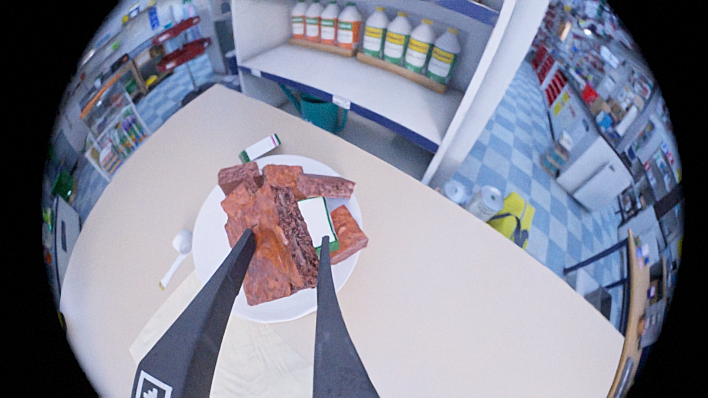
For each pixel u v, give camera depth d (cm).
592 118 126.4
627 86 163.2
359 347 29.8
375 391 5.8
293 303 28.5
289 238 12.0
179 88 214.4
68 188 90.4
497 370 27.9
